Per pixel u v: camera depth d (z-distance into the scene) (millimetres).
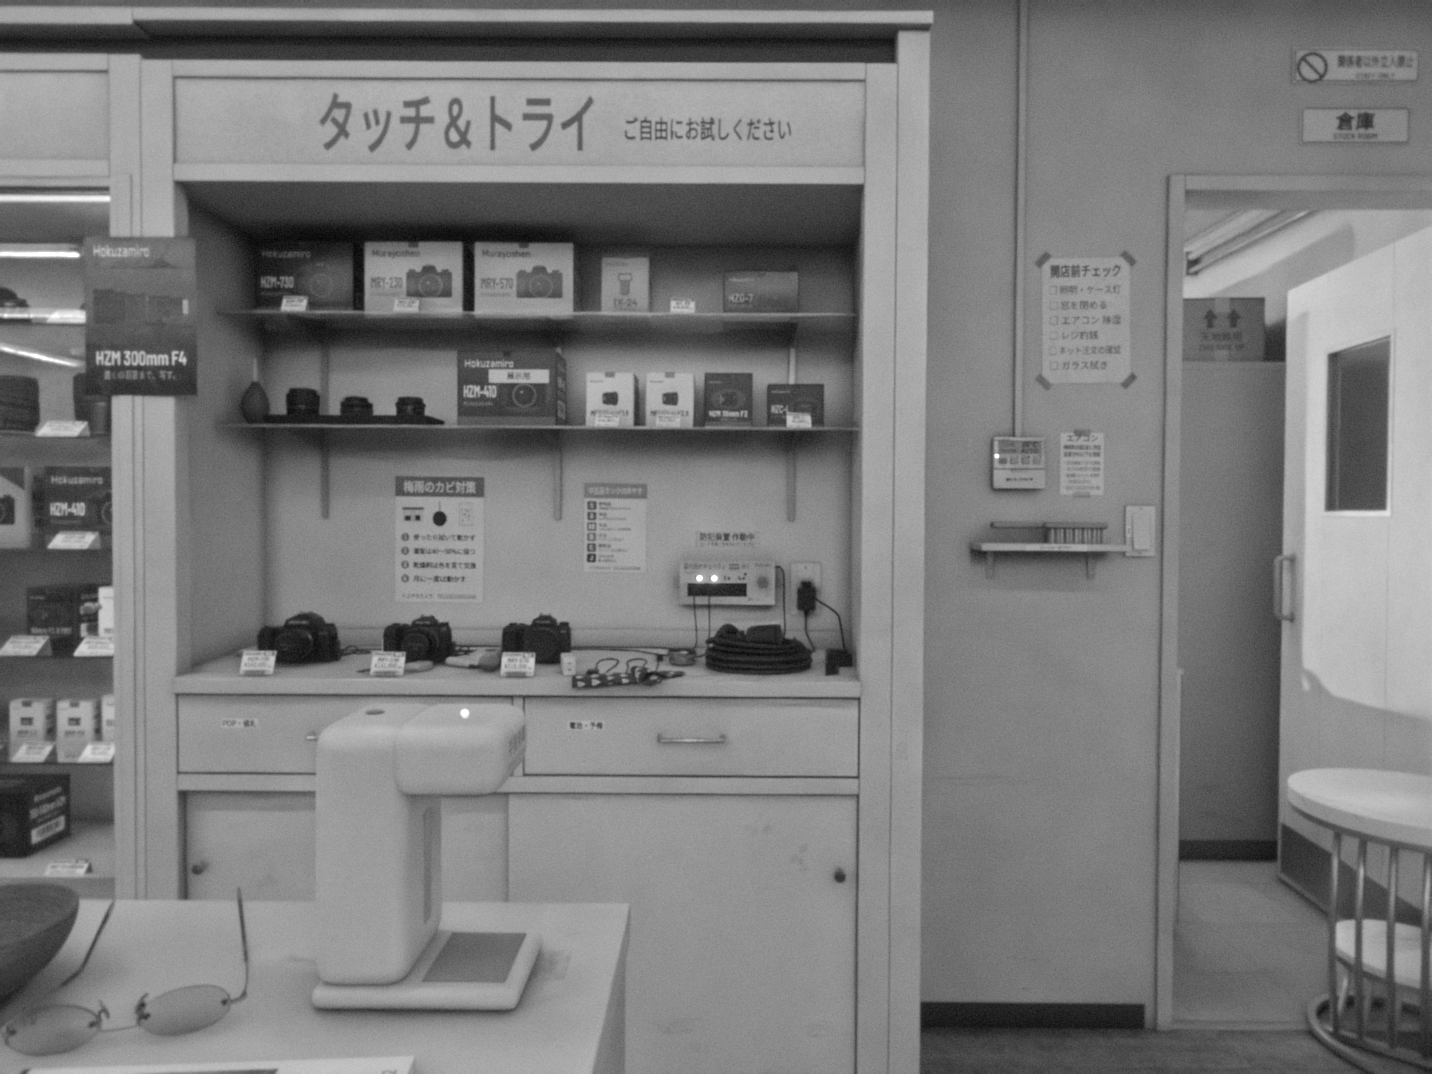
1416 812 2036
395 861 573
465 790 572
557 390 1994
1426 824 1957
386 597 2173
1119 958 2213
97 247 1726
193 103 1732
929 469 2191
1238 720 3303
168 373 1730
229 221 1995
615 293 2030
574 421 2162
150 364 1730
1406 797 2145
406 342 2160
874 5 2170
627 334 2152
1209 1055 2108
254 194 1824
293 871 1779
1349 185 2165
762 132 1729
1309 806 2132
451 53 1755
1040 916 2212
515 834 1759
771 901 1760
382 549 2170
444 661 1917
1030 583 2196
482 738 572
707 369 2159
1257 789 3308
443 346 2160
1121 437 2188
